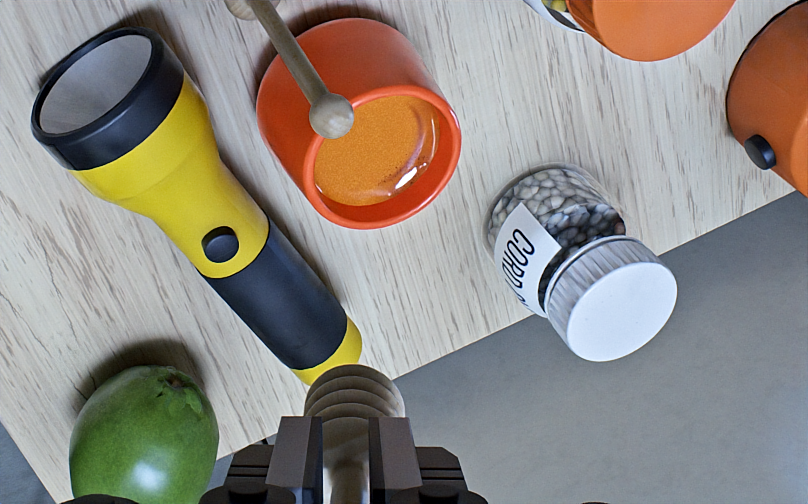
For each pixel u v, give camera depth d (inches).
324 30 14.19
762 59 17.48
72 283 15.86
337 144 13.78
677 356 19.33
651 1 12.39
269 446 6.32
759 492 16.70
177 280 16.45
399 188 14.32
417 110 13.89
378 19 15.38
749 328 19.39
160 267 16.23
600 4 12.18
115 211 15.51
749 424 17.76
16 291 15.62
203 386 17.66
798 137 16.65
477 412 19.55
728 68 18.02
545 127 17.34
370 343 18.40
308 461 5.55
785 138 16.90
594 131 17.72
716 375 18.75
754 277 20.34
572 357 19.99
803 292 19.71
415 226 17.46
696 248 21.37
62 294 15.90
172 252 16.17
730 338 19.32
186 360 17.27
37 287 15.70
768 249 20.81
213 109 15.22
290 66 11.65
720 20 12.87
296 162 13.40
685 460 17.55
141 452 14.97
